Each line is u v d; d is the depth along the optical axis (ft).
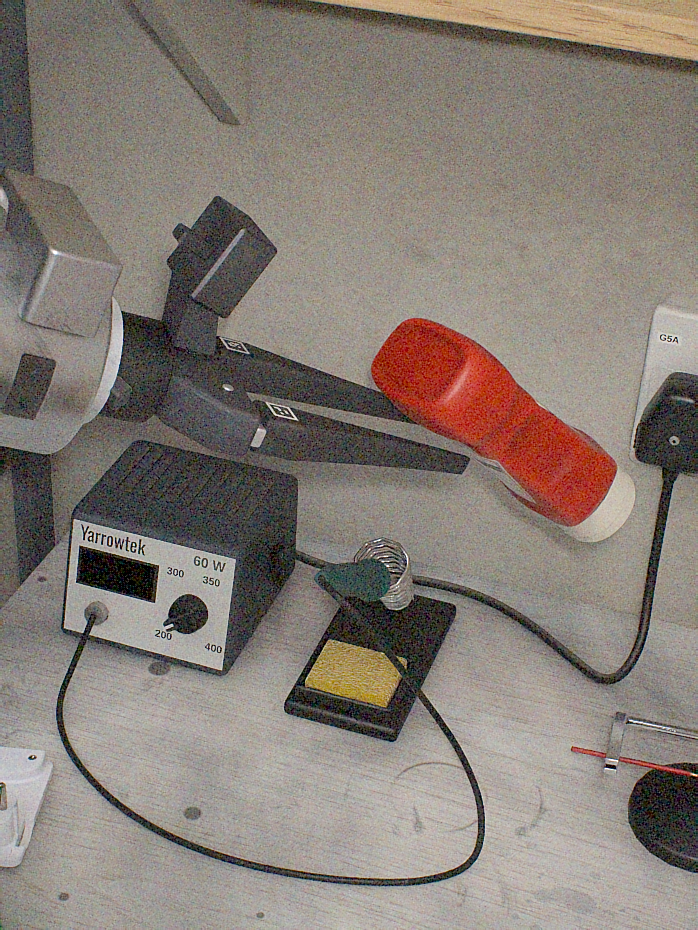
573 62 3.340
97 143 3.811
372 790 3.376
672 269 3.499
